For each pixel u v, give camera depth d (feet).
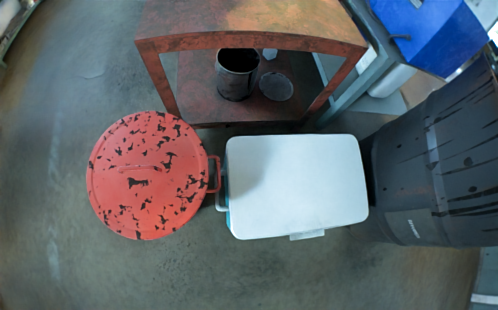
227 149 2.004
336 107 2.521
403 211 1.507
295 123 2.901
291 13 1.322
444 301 2.045
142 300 2.603
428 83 3.642
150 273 2.719
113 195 1.625
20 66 3.992
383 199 1.820
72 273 2.674
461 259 2.290
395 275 2.518
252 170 1.946
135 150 1.709
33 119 3.437
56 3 4.892
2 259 2.622
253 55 2.482
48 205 2.968
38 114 3.461
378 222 1.963
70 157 3.185
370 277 2.568
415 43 1.042
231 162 1.968
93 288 2.624
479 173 0.554
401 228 1.593
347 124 3.259
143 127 1.776
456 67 0.953
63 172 3.118
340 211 1.826
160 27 1.282
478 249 2.193
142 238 1.542
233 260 2.765
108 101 3.438
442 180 0.971
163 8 1.350
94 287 2.630
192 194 1.632
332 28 1.290
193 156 1.706
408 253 2.602
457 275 2.178
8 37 3.768
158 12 1.337
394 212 1.652
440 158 0.995
